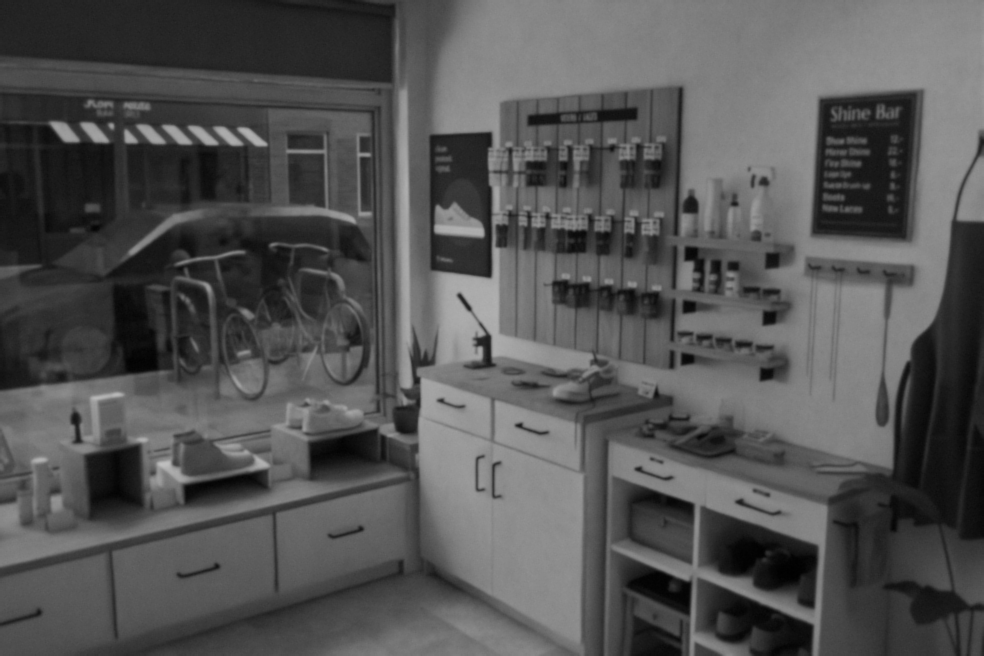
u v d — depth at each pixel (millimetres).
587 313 3723
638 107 3413
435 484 3922
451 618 3690
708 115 3202
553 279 3858
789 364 3051
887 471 2780
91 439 3602
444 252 4438
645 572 3389
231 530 3538
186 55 3827
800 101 2926
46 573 3146
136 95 3790
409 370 4607
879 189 2737
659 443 3063
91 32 3597
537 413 3369
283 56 4082
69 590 3199
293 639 3521
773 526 2721
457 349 4460
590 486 3239
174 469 3764
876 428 2836
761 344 3045
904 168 2673
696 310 3325
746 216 3123
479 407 3633
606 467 3276
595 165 3609
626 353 3580
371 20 4321
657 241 3384
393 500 3976
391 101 4488
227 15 3909
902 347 2748
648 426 3169
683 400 3412
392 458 4137
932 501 2651
